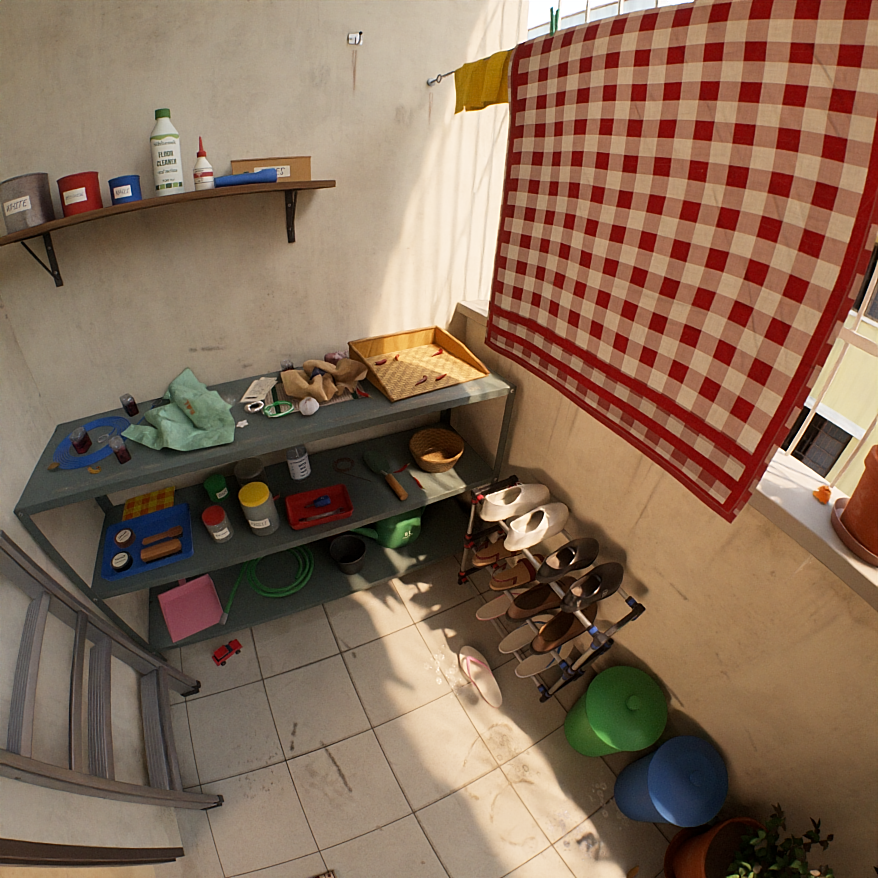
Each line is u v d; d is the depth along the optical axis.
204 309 0.945
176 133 0.603
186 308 0.916
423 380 1.098
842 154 0.221
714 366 0.461
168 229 0.778
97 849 0.329
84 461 0.718
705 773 0.628
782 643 0.560
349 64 0.739
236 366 1.088
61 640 0.597
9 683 0.377
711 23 0.262
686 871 0.511
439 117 0.934
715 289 0.429
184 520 1.056
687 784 0.614
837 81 0.186
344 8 0.631
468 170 1.078
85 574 0.818
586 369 0.692
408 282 1.220
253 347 1.084
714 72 0.299
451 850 0.692
